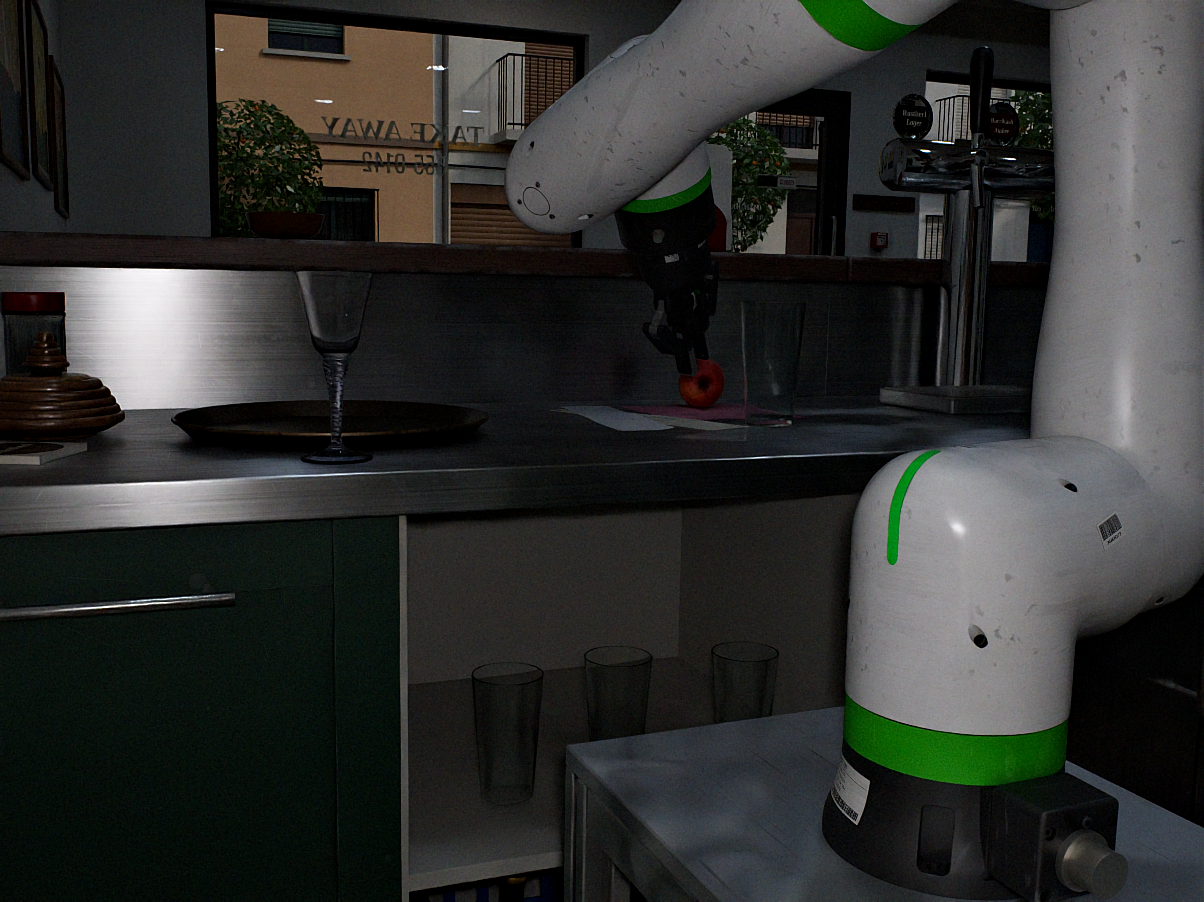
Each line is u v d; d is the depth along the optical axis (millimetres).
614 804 813
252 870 1071
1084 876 627
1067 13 790
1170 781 1468
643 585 1826
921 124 1845
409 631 1700
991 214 1832
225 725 1044
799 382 1855
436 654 1720
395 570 1073
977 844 678
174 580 1005
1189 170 772
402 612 1102
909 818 691
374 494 1032
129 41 5590
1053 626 674
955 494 666
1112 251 778
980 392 1678
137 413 1464
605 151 926
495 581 1738
